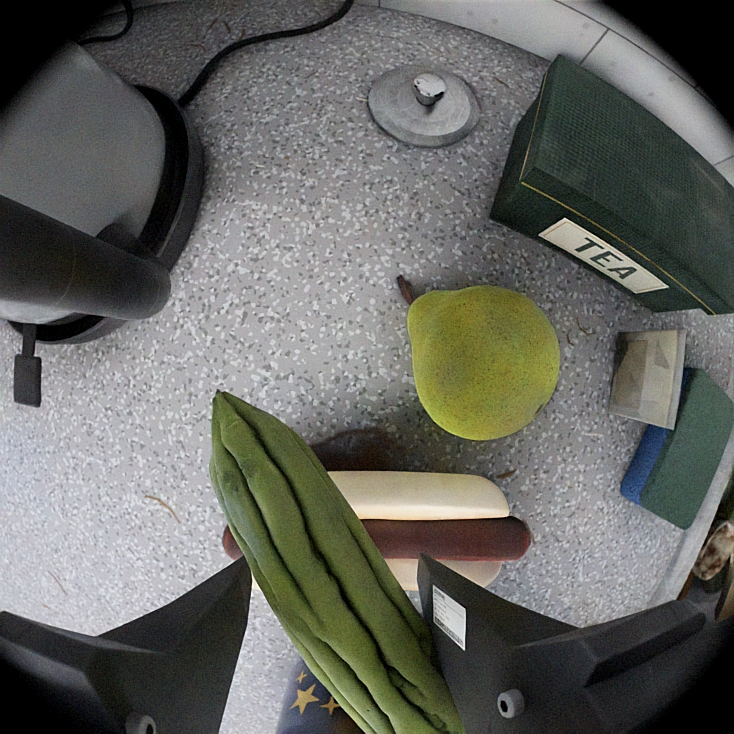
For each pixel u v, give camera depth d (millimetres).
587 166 133
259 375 217
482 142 207
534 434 220
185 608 75
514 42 194
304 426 219
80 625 232
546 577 227
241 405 111
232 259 212
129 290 109
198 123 205
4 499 224
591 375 217
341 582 92
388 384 217
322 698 172
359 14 197
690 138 189
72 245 78
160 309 139
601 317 215
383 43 200
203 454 220
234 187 209
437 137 200
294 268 213
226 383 217
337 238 212
